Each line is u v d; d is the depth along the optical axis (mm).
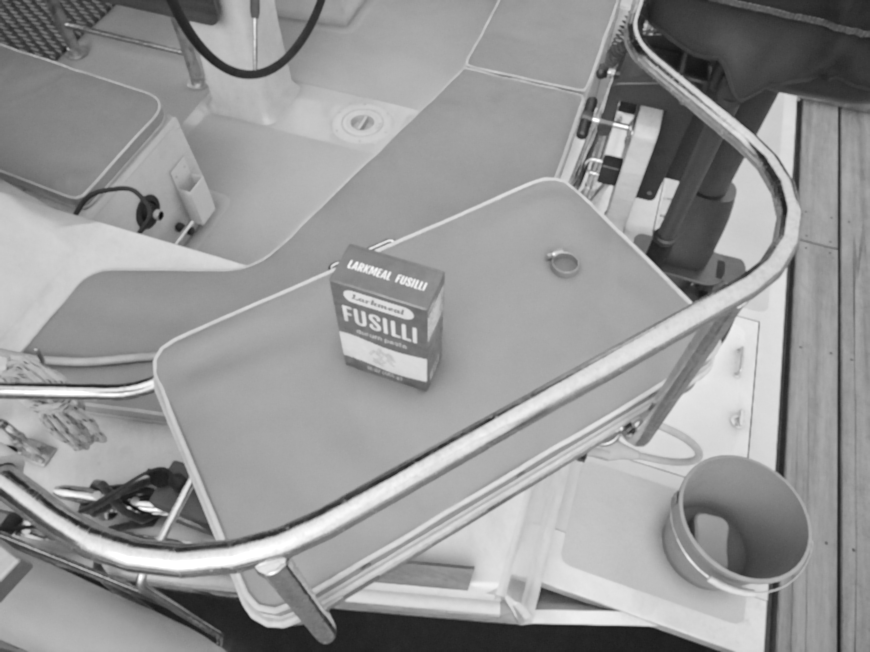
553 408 563
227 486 795
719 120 774
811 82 968
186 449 824
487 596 1154
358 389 870
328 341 908
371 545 762
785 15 861
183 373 894
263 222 2269
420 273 737
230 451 821
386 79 2723
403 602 1163
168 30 2901
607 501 1729
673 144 1165
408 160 1647
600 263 994
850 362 1980
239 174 2400
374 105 2622
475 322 929
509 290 967
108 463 1249
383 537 767
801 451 1816
